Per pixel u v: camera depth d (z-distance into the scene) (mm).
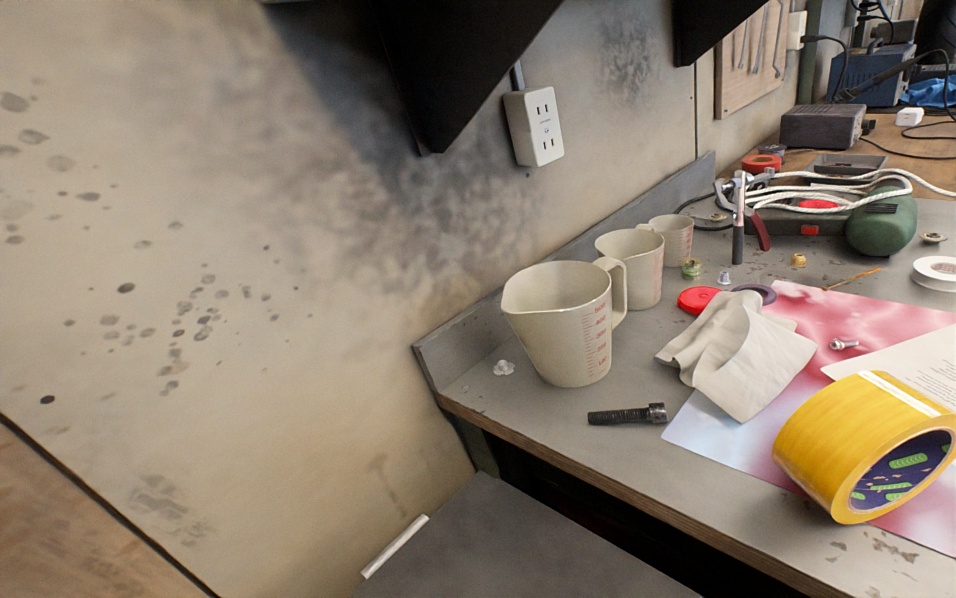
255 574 395
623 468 379
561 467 414
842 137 974
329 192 371
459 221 477
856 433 279
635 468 378
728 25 672
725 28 676
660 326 539
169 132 288
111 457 302
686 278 621
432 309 476
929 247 615
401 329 453
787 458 308
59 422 279
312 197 361
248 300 343
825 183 832
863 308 520
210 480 351
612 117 641
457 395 479
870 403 289
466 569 363
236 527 374
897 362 441
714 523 331
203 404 336
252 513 381
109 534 310
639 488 362
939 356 442
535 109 482
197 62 291
